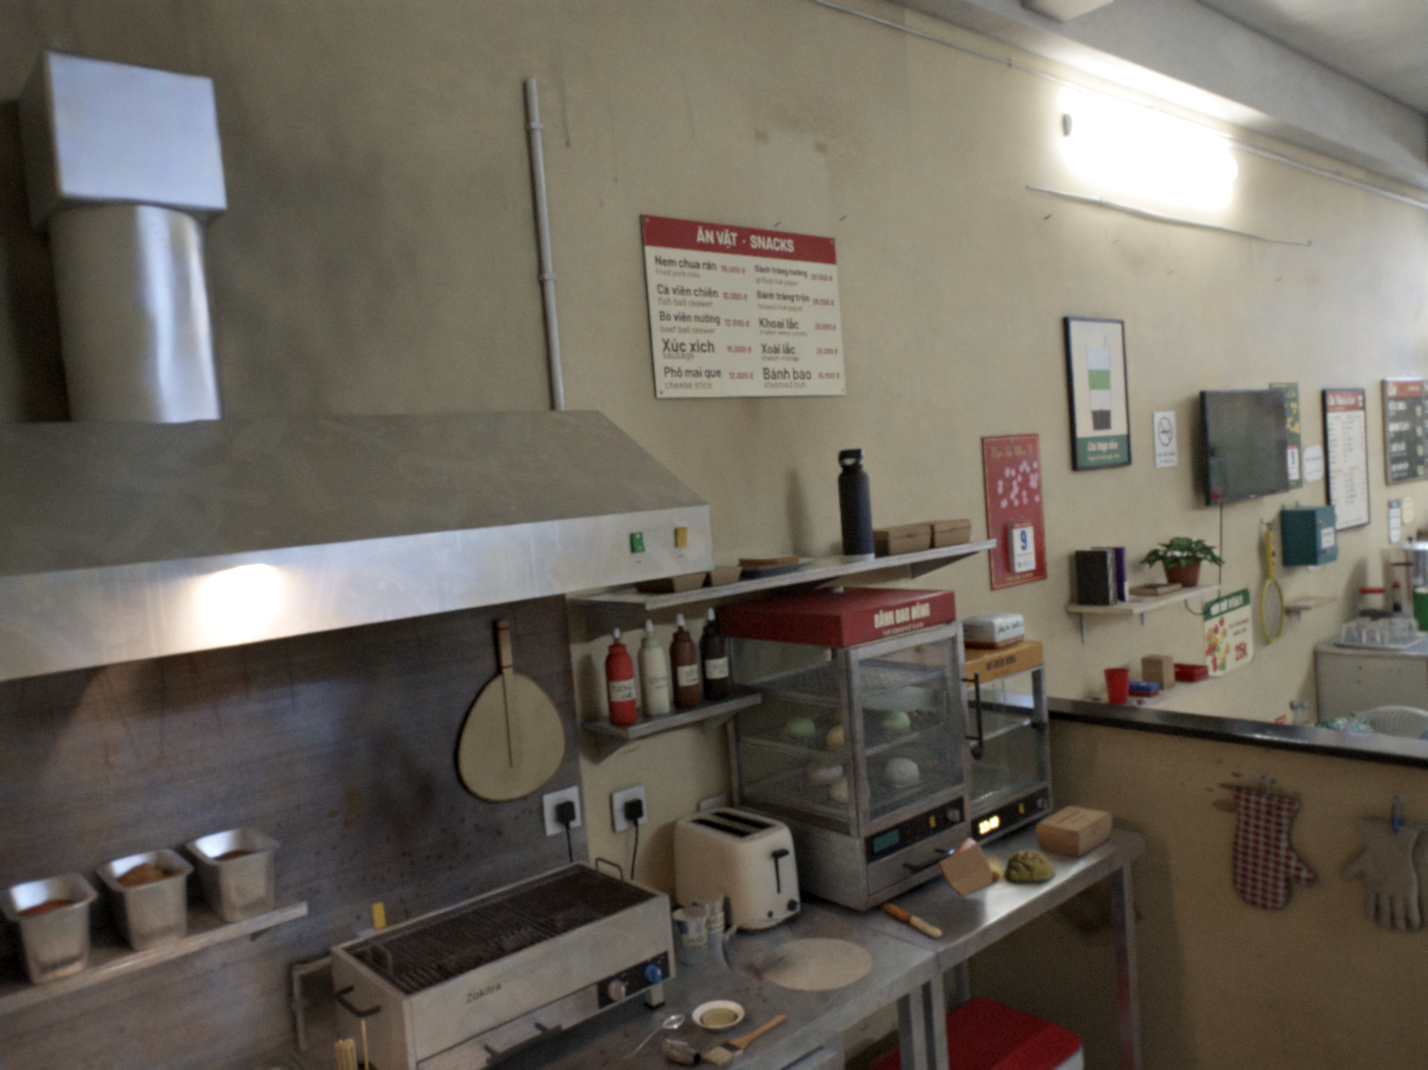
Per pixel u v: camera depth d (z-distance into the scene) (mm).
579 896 1919
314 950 1859
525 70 2150
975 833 2480
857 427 2795
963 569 3091
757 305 2552
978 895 2253
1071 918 2817
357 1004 1696
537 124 2137
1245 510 4324
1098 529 3580
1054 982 2877
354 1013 1612
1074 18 3277
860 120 2810
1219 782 2481
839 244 2754
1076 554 3425
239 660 1779
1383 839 2203
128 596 1223
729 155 2507
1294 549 4515
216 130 1559
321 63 1880
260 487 1443
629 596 2144
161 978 1700
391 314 1962
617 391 2293
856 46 2801
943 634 2337
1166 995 2635
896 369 2900
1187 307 4006
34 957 1448
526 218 2149
